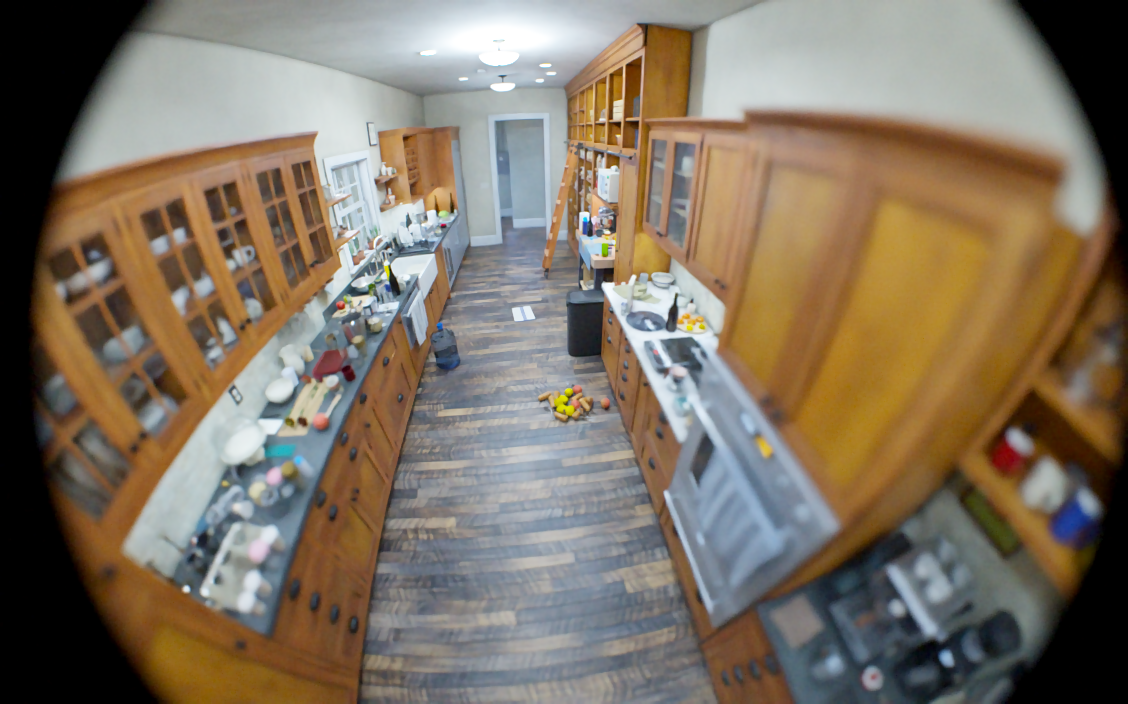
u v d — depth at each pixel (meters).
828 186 0.655
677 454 1.709
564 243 6.895
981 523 0.615
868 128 0.490
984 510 0.617
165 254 0.762
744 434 1.060
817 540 0.707
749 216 0.967
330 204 2.178
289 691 0.710
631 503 2.267
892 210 0.503
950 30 0.505
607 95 3.081
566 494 2.327
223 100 1.129
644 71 2.110
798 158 0.718
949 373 0.416
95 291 0.480
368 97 3.030
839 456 0.695
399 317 2.739
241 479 1.218
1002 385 0.450
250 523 1.050
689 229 1.966
